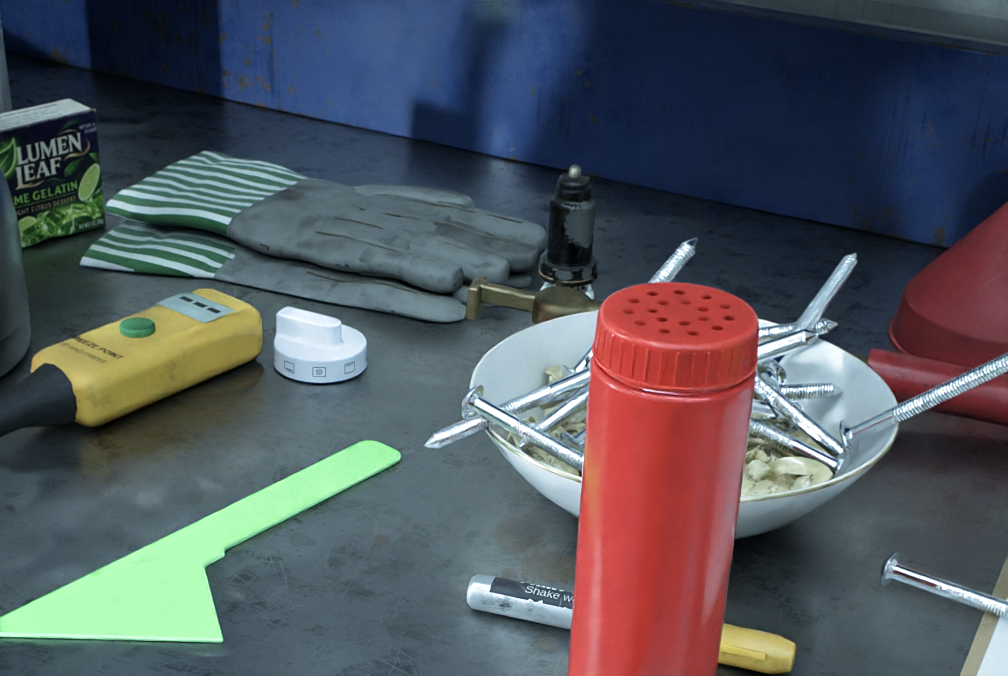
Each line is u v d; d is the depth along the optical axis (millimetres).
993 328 963
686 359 587
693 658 658
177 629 753
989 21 1095
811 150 1140
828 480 789
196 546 809
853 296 1067
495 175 1217
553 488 783
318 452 889
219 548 808
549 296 949
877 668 750
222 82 1321
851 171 1135
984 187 1102
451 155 1247
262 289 1050
